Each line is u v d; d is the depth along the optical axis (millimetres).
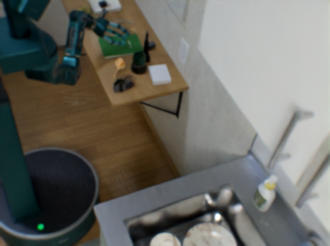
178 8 2039
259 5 827
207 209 1708
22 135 2715
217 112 1898
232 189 1619
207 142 2081
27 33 1460
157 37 2328
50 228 2076
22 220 2082
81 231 2197
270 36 819
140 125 2872
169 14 2115
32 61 1454
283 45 790
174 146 2539
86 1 2461
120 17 2403
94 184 2255
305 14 718
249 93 938
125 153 2710
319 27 696
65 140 2725
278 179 1571
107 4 2440
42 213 2121
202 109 2037
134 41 2266
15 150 1712
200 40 1091
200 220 1723
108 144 2741
